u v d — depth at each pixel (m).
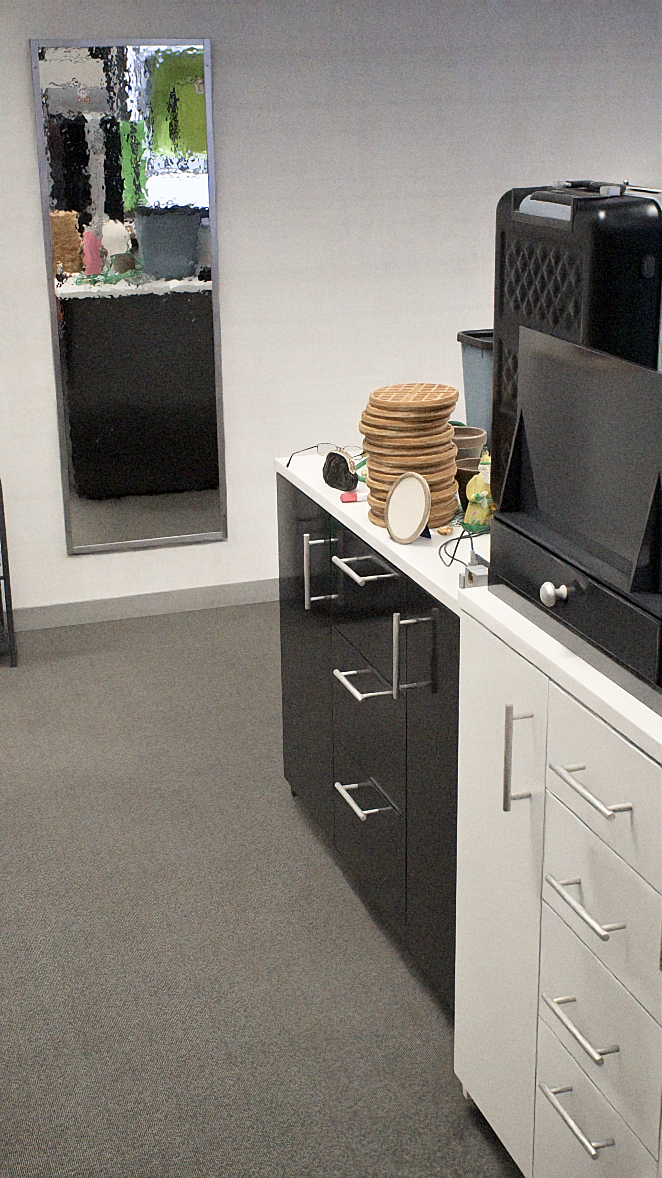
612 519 2.131
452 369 5.425
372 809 3.266
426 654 2.856
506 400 2.825
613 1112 2.167
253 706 4.564
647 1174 2.090
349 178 5.102
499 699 2.379
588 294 2.483
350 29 4.958
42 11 4.652
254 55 4.887
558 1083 2.336
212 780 4.095
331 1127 2.755
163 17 4.766
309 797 3.718
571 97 5.262
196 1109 2.808
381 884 3.267
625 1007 2.093
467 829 2.569
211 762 4.201
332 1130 2.747
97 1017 3.082
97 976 3.221
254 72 4.902
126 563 5.259
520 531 2.334
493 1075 2.586
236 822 3.866
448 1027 3.035
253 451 5.282
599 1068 2.193
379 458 3.055
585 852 2.154
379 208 5.165
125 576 5.272
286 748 3.866
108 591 5.269
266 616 5.307
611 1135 2.182
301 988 3.169
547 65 5.201
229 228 5.026
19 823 3.877
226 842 3.767
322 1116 2.784
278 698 4.619
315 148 5.037
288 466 3.575
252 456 5.287
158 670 4.846
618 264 2.449
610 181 5.400
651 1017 2.027
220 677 4.784
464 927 2.635
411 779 3.013
